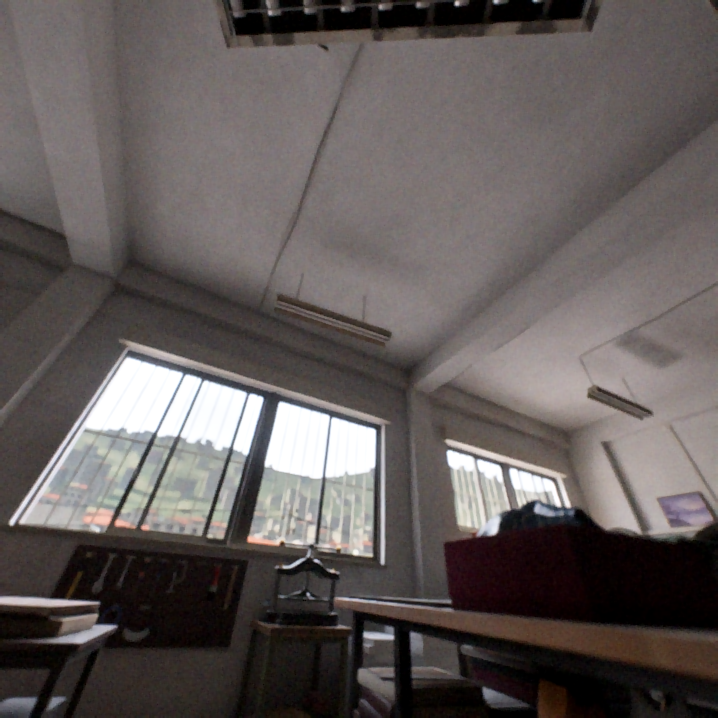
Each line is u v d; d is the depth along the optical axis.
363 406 3.954
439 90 2.103
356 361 4.274
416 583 3.163
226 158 2.503
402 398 4.509
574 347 4.107
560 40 1.889
